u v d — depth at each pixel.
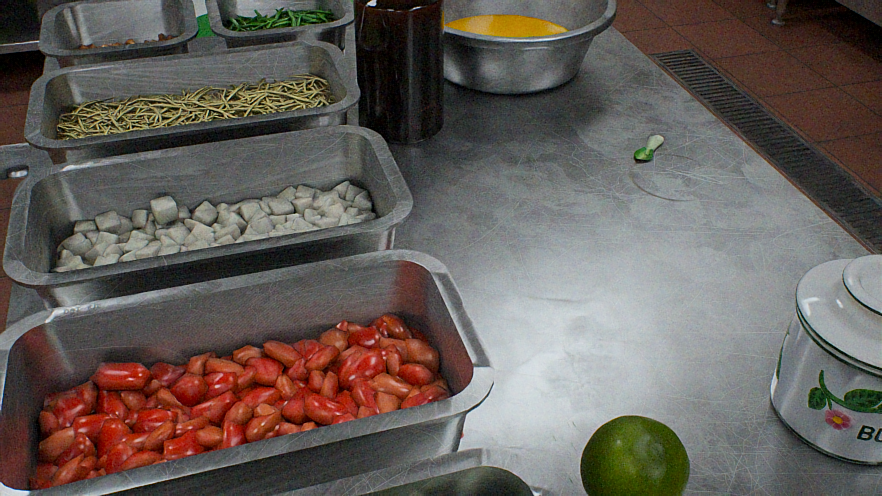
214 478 0.528
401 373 0.639
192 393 0.614
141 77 0.934
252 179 0.812
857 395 0.593
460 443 0.644
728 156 0.979
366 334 0.666
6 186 2.340
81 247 0.749
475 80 1.076
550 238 0.850
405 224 0.866
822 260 0.828
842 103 2.785
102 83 0.925
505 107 1.066
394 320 0.677
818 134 2.622
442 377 0.645
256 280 0.638
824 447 0.635
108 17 1.071
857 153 2.535
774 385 0.674
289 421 0.608
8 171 2.454
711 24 3.287
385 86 0.950
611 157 0.975
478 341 0.589
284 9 1.130
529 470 0.503
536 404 0.676
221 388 0.622
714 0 3.483
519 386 0.691
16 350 0.584
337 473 0.564
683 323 0.753
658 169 0.955
